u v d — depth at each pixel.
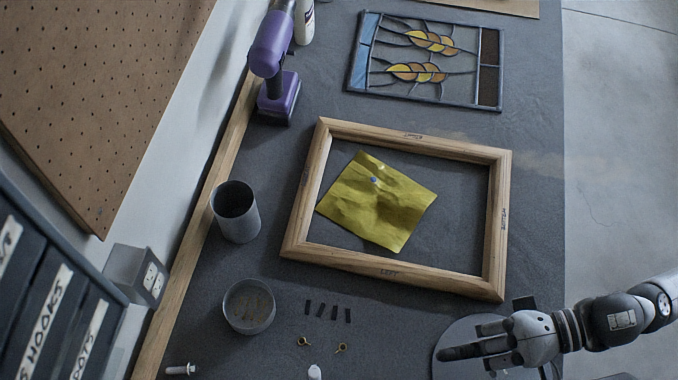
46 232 0.307
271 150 1.090
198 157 0.967
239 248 0.979
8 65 0.418
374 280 0.951
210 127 0.999
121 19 0.583
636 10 2.597
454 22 1.274
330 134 1.099
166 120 0.805
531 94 1.173
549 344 0.700
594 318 0.709
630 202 2.037
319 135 1.087
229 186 0.942
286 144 1.098
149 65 0.669
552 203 1.036
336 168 1.070
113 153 0.622
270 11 0.983
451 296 0.939
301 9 1.144
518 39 1.258
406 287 0.946
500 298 0.918
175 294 0.885
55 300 0.325
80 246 0.630
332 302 0.930
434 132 1.118
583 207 2.023
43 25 0.453
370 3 1.313
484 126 1.127
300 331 0.904
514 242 0.993
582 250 1.933
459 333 0.902
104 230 0.634
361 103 1.155
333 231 0.999
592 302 0.722
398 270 0.942
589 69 2.381
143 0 0.623
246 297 0.930
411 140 1.084
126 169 0.661
